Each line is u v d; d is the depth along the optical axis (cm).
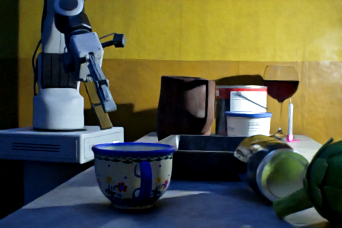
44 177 154.8
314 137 184.8
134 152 65.7
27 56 192.8
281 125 185.7
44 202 72.4
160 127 128.1
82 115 160.9
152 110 189.6
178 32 187.4
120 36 123.4
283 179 71.8
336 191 57.5
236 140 117.4
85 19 124.4
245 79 186.0
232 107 156.1
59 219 63.3
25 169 158.0
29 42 192.5
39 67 155.2
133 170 66.2
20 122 194.3
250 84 186.0
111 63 190.1
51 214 65.7
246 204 72.9
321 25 182.7
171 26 187.5
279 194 72.0
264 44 184.8
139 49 188.9
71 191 80.4
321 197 58.3
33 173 155.7
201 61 187.1
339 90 183.2
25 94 193.6
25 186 158.4
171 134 126.3
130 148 75.6
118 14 189.0
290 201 63.7
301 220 64.1
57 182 155.5
